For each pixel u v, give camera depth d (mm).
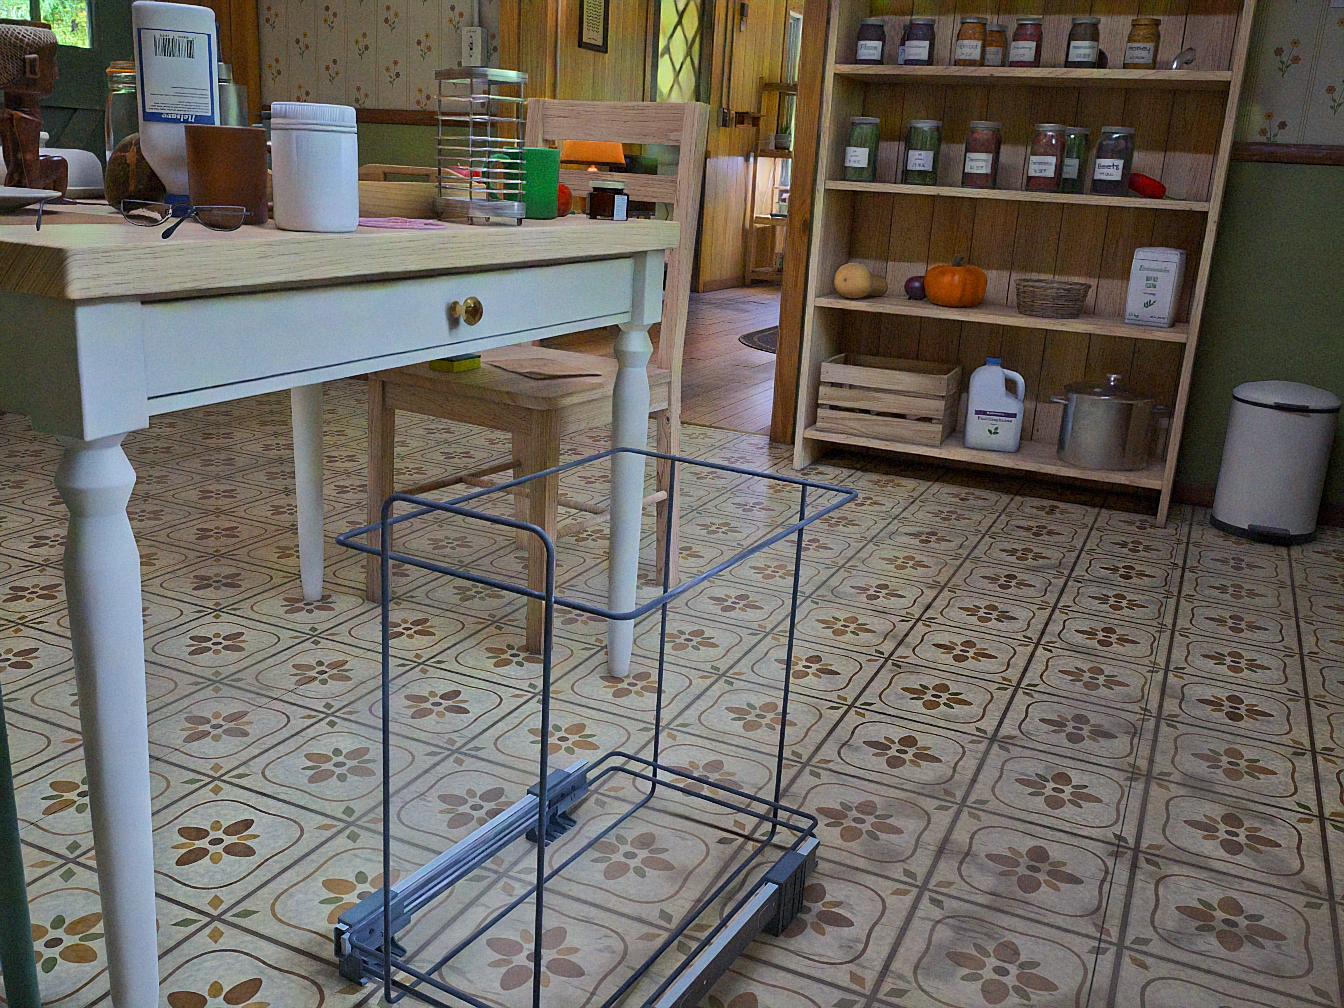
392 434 2215
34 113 1354
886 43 3408
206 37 1245
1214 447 3290
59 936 1283
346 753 1706
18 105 1347
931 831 1586
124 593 1010
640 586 2450
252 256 1052
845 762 1760
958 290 3253
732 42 8127
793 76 9525
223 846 1463
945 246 3463
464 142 4081
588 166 6660
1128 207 3235
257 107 4396
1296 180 3067
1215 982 1313
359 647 2072
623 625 1981
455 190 1564
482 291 1452
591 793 1634
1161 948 1367
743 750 1780
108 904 1084
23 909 1133
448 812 1567
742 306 7664
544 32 4019
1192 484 3329
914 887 1458
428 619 2214
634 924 1357
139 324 976
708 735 1821
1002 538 2924
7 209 1156
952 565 2696
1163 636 2334
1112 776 1763
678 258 2260
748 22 8355
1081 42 2962
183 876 1399
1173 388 3288
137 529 2631
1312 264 3093
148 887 1098
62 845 1447
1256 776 1788
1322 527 3185
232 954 1269
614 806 1604
